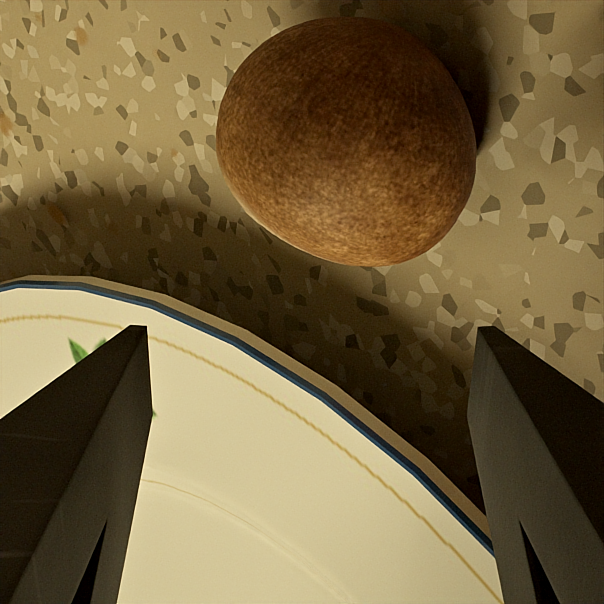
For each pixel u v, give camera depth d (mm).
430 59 129
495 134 138
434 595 150
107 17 171
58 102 185
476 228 145
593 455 92
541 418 97
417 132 124
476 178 142
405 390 162
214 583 193
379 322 160
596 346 140
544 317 143
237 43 158
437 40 138
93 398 99
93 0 172
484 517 142
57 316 178
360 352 164
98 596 100
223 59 160
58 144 189
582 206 135
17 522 83
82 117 183
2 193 203
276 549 179
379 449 145
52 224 197
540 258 141
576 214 135
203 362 161
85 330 175
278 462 160
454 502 142
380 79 124
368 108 123
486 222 143
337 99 123
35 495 86
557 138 133
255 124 127
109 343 108
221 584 192
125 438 106
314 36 128
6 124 194
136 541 203
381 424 147
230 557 188
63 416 96
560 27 128
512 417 102
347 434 148
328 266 162
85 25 175
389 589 156
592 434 95
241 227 170
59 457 91
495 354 107
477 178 142
